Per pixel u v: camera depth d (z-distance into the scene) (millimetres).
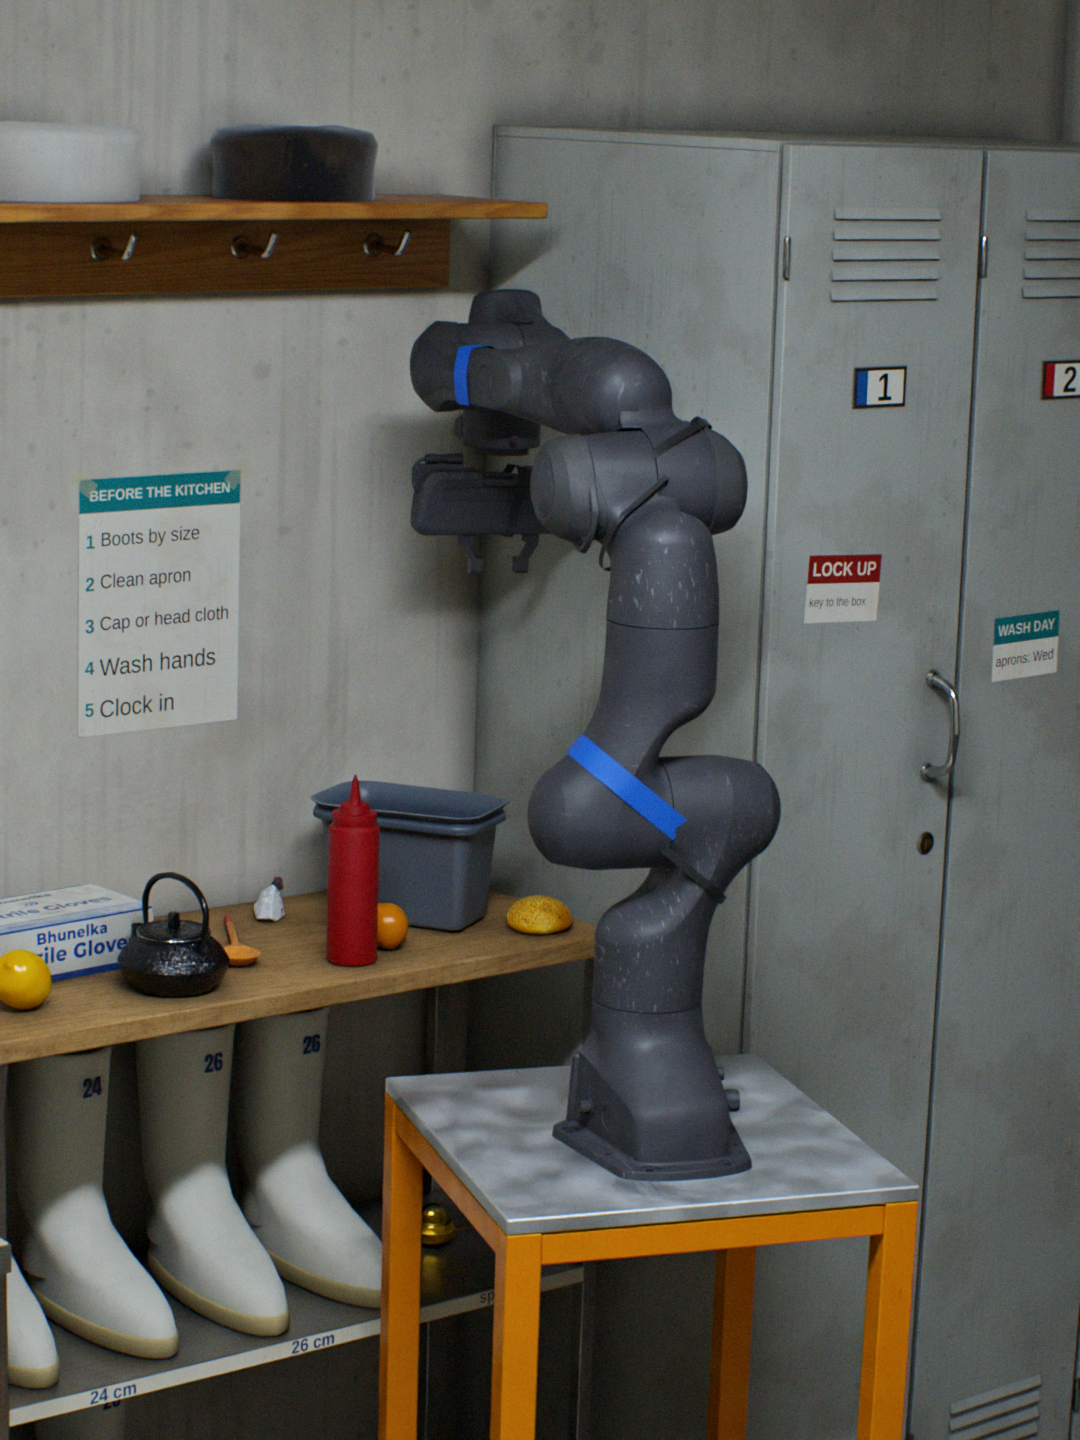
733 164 3425
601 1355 3821
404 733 3830
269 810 3728
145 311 3504
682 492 3134
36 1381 3302
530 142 3696
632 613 3077
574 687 3734
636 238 3564
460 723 3880
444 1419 4066
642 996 3145
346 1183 3898
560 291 3680
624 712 3094
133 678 3579
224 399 3588
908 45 4138
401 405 3741
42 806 3536
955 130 4218
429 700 3844
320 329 3651
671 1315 3707
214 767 3669
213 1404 3832
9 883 3527
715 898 3155
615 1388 3805
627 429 3180
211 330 3561
